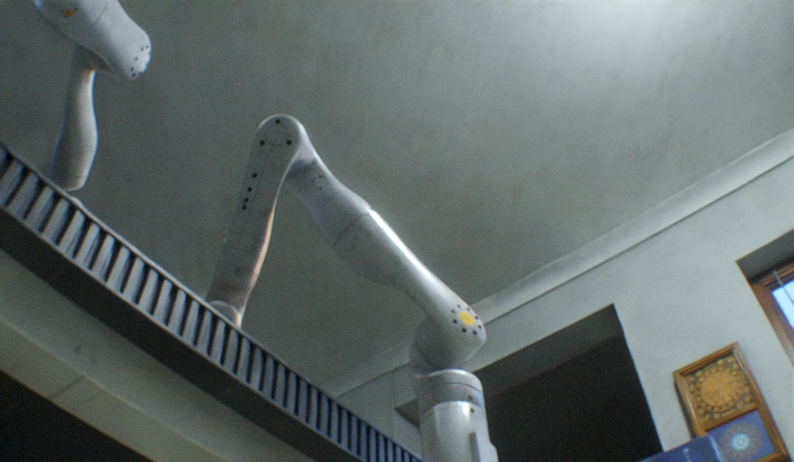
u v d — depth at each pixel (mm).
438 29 2123
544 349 2764
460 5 2066
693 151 2437
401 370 3175
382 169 2501
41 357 367
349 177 2526
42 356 366
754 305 2125
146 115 2328
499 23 2106
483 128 2380
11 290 359
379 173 2514
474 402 855
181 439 424
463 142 2421
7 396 481
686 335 2249
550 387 3450
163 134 2384
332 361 3277
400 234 2719
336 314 3043
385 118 2352
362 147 2435
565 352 2780
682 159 2464
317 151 2445
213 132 2383
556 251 2788
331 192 1058
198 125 2362
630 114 2332
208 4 2052
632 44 2145
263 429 490
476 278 2892
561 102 2304
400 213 2645
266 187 1023
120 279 392
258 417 462
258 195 1021
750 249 2267
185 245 2754
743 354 2003
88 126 1007
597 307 2613
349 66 2213
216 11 2070
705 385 2047
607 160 2471
